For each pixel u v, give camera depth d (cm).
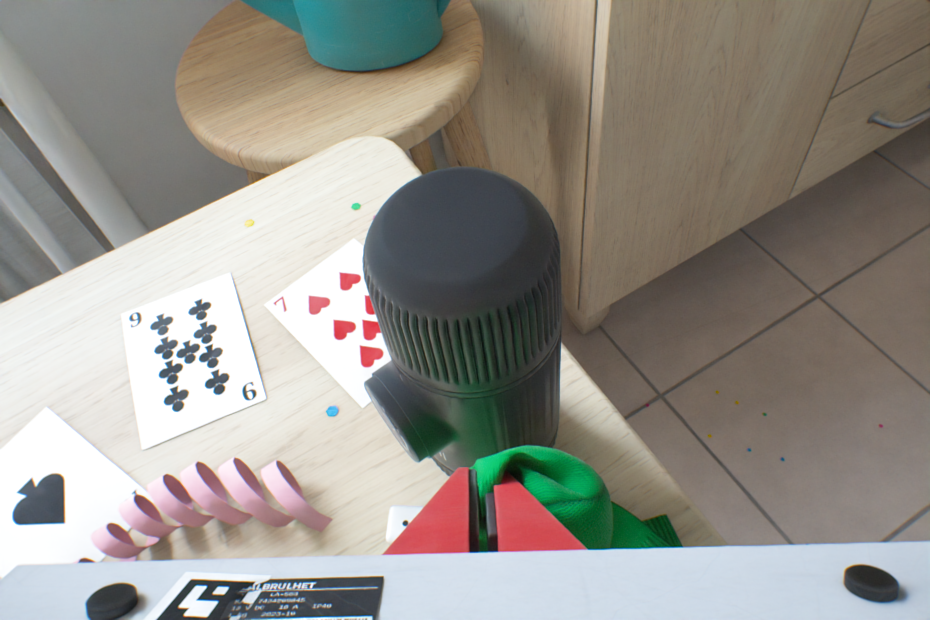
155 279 40.1
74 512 32.4
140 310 38.8
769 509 100.2
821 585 9.0
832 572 9.3
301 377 35.4
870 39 88.7
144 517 29.8
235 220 42.1
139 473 33.3
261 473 29.8
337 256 39.5
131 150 93.4
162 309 38.7
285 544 30.6
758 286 121.6
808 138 99.3
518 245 19.0
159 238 41.9
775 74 82.6
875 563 9.4
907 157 134.4
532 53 76.9
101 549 29.4
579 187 82.9
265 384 35.4
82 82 84.0
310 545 30.5
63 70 81.9
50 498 32.9
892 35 91.0
